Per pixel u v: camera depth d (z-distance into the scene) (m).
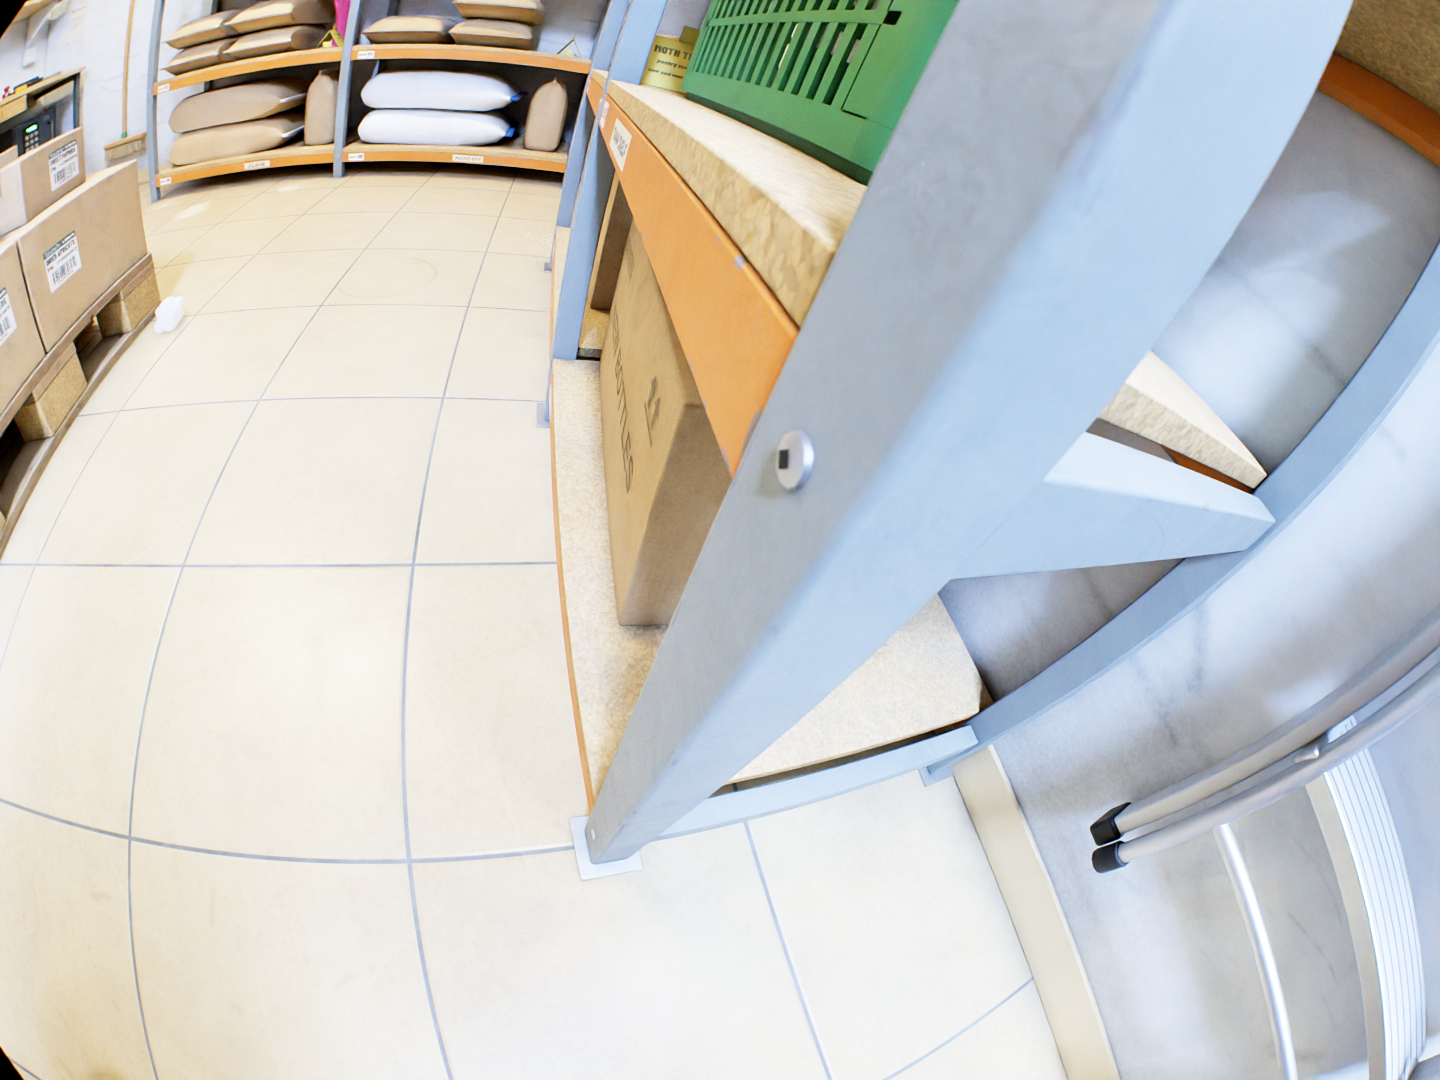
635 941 0.369
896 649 0.540
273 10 0.600
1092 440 0.119
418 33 0.967
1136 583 0.399
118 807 0.203
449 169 1.510
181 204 0.856
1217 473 0.299
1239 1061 0.168
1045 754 0.481
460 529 0.581
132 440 0.416
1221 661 0.317
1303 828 0.216
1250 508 0.205
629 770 0.209
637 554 0.375
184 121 0.704
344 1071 0.186
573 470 0.546
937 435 0.060
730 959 0.382
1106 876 0.385
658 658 0.159
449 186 1.369
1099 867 0.328
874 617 0.099
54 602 0.243
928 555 0.084
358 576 0.488
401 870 0.332
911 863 0.499
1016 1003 0.401
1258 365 0.276
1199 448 0.176
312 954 0.244
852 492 0.070
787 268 0.088
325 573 0.471
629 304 0.474
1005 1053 0.354
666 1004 0.337
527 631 0.533
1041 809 0.475
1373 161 0.119
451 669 0.471
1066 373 0.056
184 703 0.308
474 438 0.683
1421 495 0.153
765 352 0.097
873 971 0.405
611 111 0.349
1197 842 0.306
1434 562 0.143
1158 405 0.137
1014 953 0.446
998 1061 0.346
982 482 0.071
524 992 0.305
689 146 0.144
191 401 0.506
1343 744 0.168
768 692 0.116
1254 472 0.237
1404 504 0.168
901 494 0.067
